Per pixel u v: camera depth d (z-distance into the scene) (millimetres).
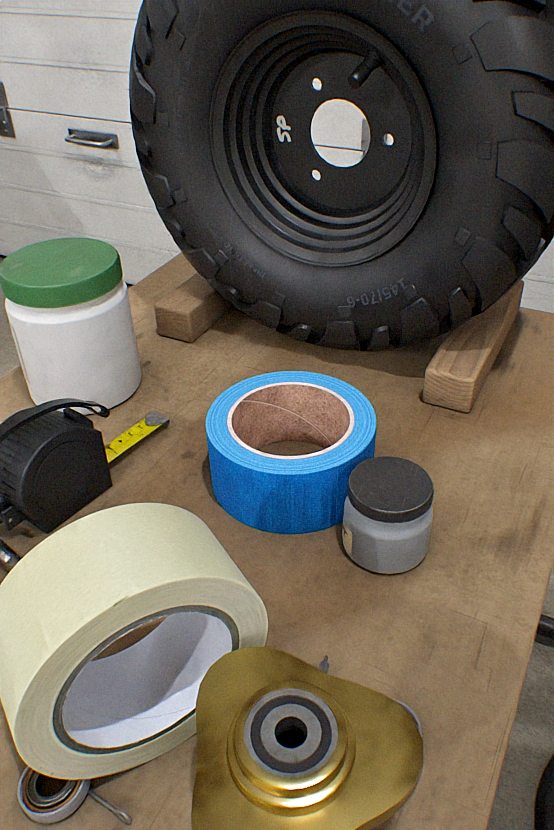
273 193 572
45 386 533
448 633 381
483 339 562
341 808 252
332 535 441
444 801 312
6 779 325
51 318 497
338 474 422
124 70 1930
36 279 492
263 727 264
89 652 269
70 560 282
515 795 1033
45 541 293
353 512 407
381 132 523
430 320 531
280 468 417
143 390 574
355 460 426
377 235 535
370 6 435
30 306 493
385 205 541
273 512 433
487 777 320
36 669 260
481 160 450
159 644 354
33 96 2124
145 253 2257
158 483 484
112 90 1985
